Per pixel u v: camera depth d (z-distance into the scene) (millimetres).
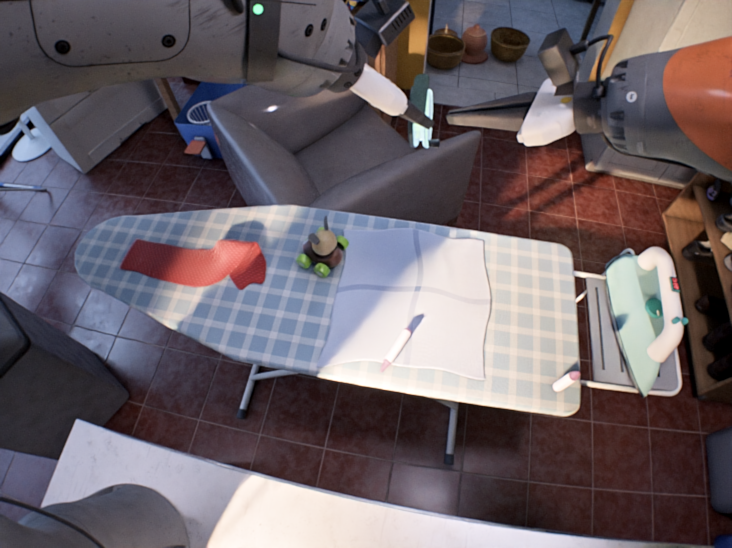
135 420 1512
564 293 799
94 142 2165
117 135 2270
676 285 645
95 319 1735
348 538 599
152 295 807
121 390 1500
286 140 1494
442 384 712
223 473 648
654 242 1919
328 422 1516
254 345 752
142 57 183
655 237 1934
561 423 1494
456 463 1434
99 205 2078
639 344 696
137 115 2323
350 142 1567
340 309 786
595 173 2156
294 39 231
